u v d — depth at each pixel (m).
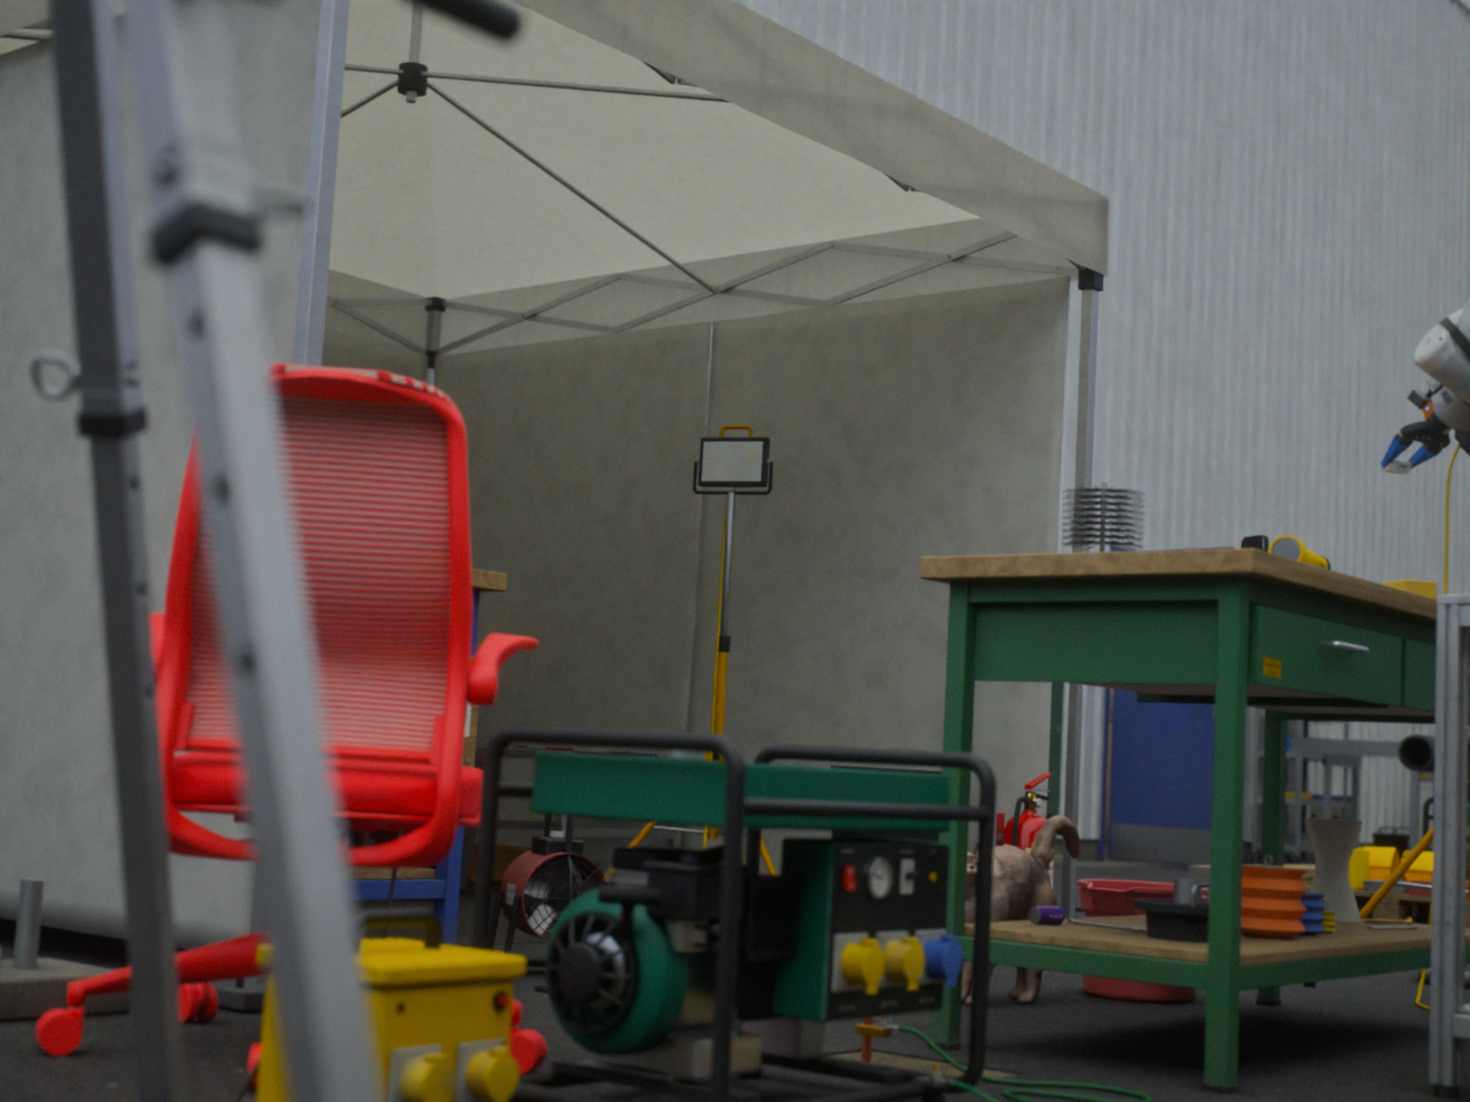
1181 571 3.337
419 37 6.062
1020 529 6.234
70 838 4.172
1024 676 3.587
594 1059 2.745
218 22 1.191
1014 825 5.649
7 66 4.702
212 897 3.857
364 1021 1.003
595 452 7.428
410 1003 2.336
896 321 6.636
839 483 6.701
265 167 4.025
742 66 4.834
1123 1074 3.380
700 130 6.505
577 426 7.502
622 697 7.197
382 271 7.862
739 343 7.056
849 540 6.648
